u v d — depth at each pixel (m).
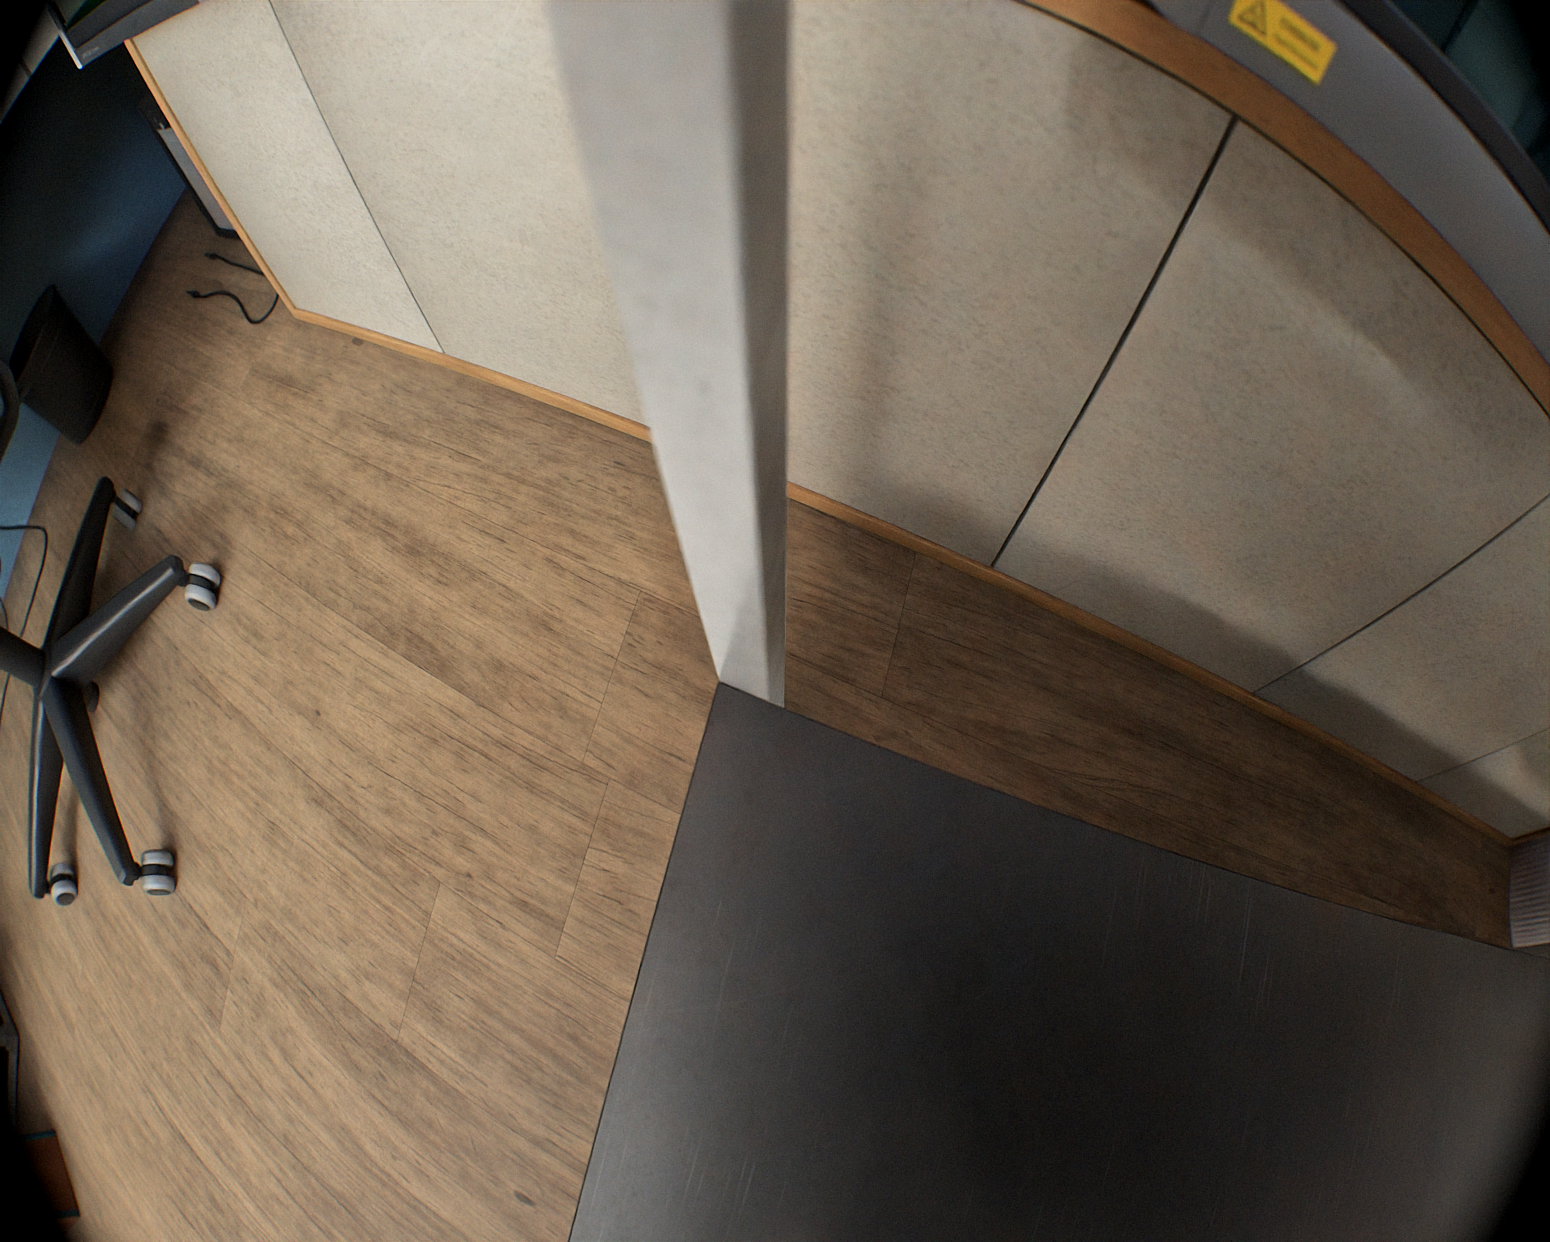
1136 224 0.348
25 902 0.596
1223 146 0.280
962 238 0.422
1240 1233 0.366
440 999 0.643
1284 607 0.558
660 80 0.116
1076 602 0.741
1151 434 0.482
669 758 0.728
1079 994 0.442
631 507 0.813
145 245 1.039
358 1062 0.612
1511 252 0.152
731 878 0.471
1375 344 0.300
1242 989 0.433
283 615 0.772
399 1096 0.605
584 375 0.770
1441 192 0.165
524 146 0.488
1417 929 0.429
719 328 0.177
